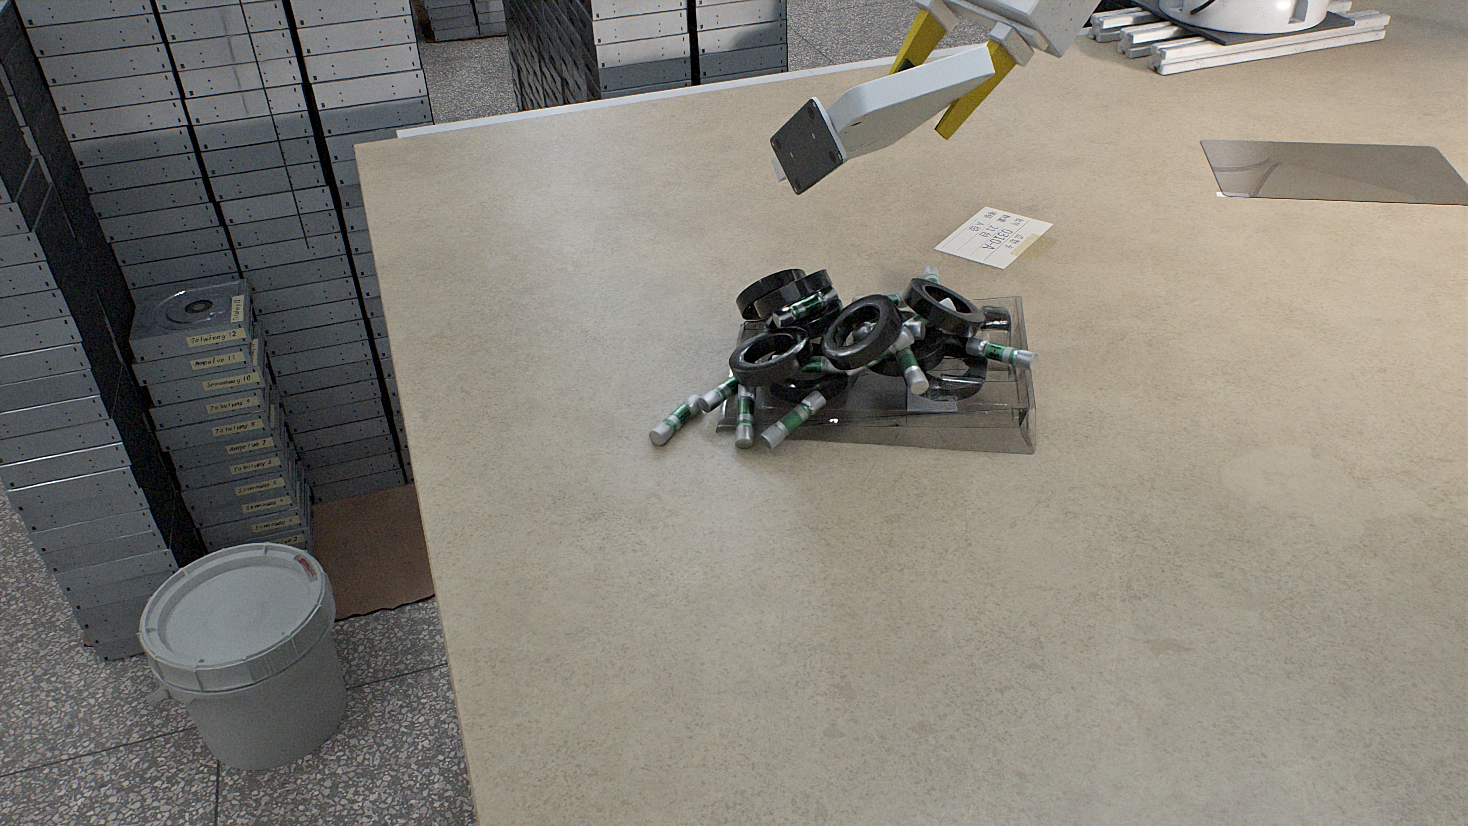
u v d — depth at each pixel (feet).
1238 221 3.542
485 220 3.714
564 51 7.757
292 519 6.540
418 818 5.351
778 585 2.322
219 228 6.056
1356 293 3.173
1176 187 3.750
